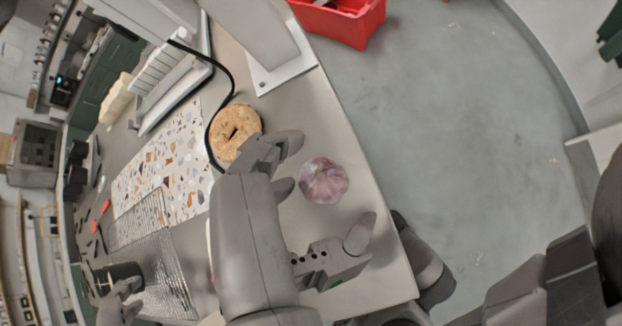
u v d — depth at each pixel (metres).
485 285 0.813
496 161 0.899
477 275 0.841
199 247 0.305
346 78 1.233
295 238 0.257
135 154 0.416
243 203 0.098
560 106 0.759
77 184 0.498
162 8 0.105
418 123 1.067
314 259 0.112
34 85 0.820
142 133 0.387
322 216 0.251
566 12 0.443
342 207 0.245
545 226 0.732
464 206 0.931
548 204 0.744
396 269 0.215
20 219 0.628
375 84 1.172
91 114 1.384
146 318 0.349
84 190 0.551
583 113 0.612
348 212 0.242
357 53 1.235
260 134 0.164
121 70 1.243
